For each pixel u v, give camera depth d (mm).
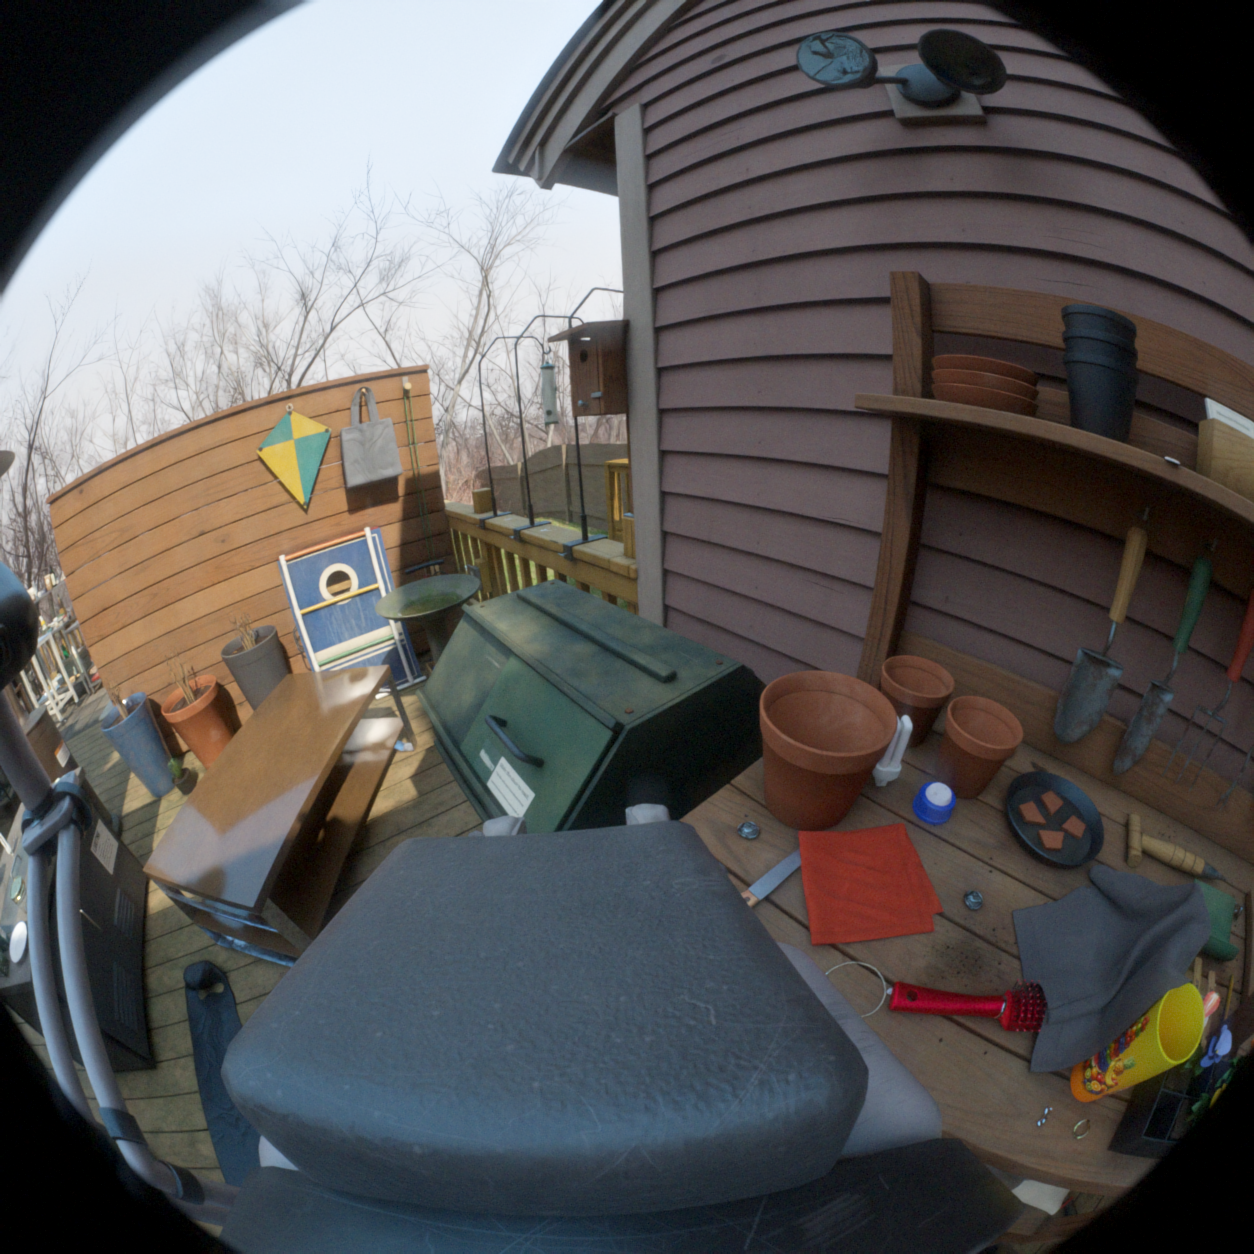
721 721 637
